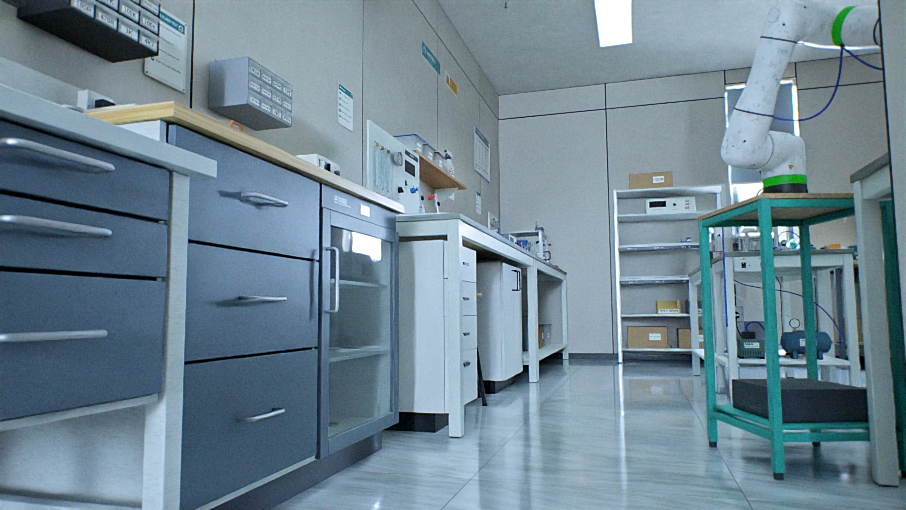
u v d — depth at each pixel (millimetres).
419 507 1560
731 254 3208
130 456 1130
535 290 4360
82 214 817
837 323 5114
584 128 6497
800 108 5909
